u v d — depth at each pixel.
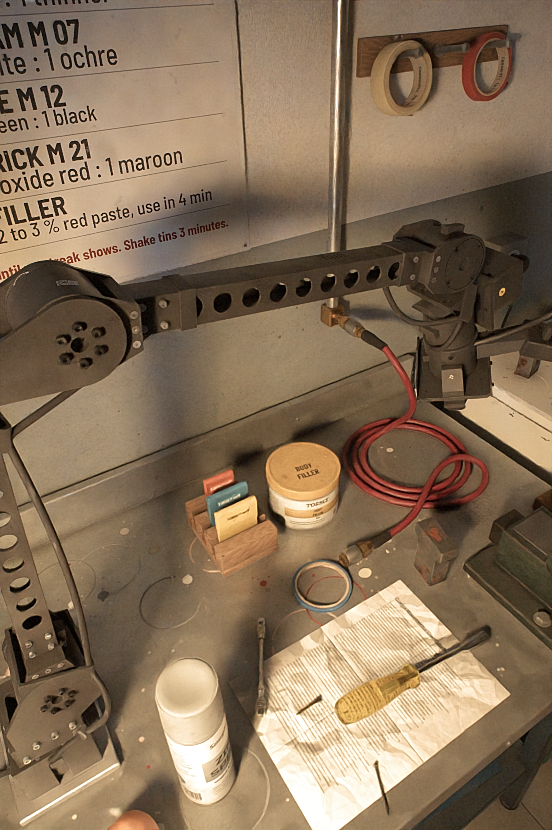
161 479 1.025
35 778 0.628
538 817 1.395
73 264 0.776
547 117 1.132
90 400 0.903
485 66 0.989
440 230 0.597
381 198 1.012
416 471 1.074
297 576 0.884
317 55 0.820
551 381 1.156
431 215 1.097
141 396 0.951
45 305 0.384
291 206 0.922
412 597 0.855
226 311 0.485
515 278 0.652
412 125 0.969
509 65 0.963
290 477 0.941
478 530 0.956
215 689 0.548
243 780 0.667
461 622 0.821
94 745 0.656
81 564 0.925
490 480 1.049
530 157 1.164
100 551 0.945
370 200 1.001
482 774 1.263
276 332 1.037
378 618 0.829
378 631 0.813
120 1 0.656
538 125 1.130
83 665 0.604
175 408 1.001
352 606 0.848
